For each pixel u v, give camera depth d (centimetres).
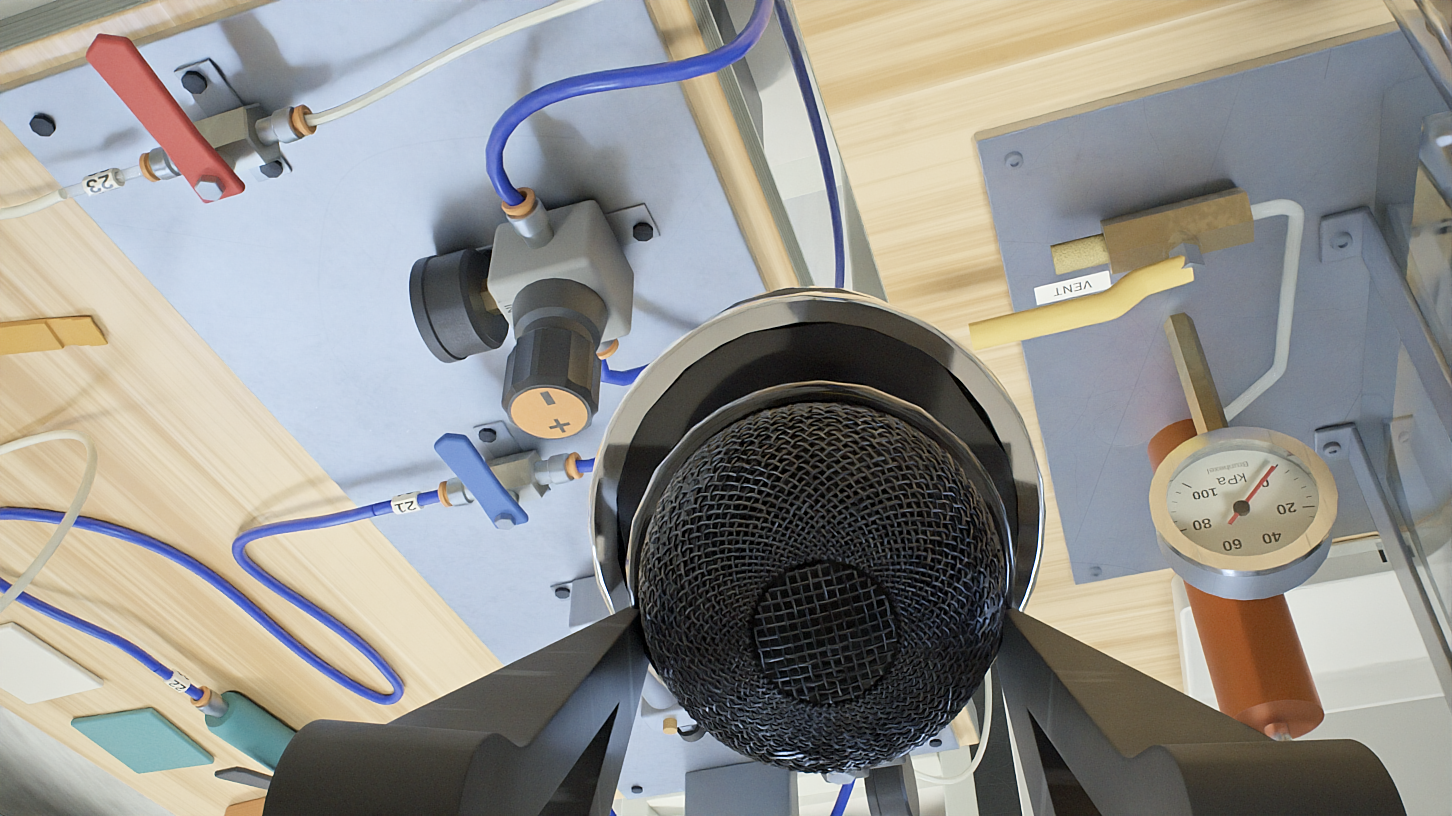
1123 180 48.5
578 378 42.0
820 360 22.5
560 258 44.1
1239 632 52.2
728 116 44.4
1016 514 22.7
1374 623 73.6
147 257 48.3
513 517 55.4
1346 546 67.3
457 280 45.6
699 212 46.9
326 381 53.6
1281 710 50.5
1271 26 44.3
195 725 77.8
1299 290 53.0
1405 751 127.3
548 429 43.1
